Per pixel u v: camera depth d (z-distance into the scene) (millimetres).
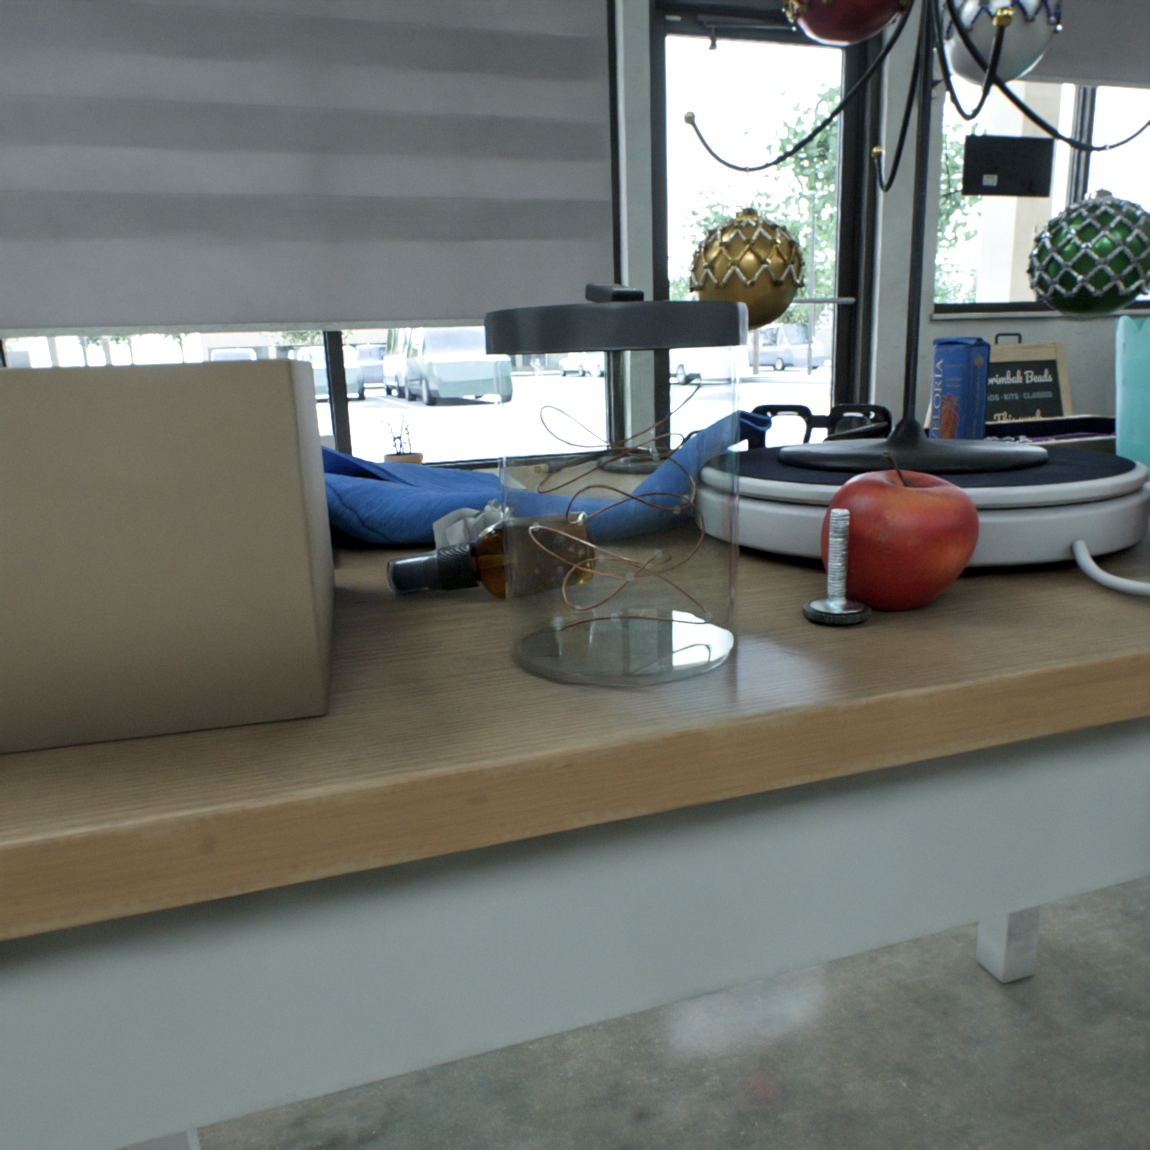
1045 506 425
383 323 3187
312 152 3012
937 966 1291
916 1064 1115
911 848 366
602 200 3345
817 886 355
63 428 251
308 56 2949
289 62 2936
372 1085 1113
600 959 331
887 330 3786
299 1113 1075
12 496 252
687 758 270
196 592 269
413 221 3156
